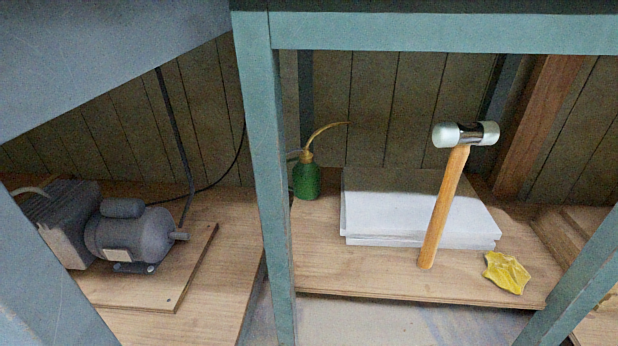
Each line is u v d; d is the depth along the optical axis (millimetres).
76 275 665
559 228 718
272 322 823
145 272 663
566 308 476
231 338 568
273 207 405
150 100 937
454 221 614
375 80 843
